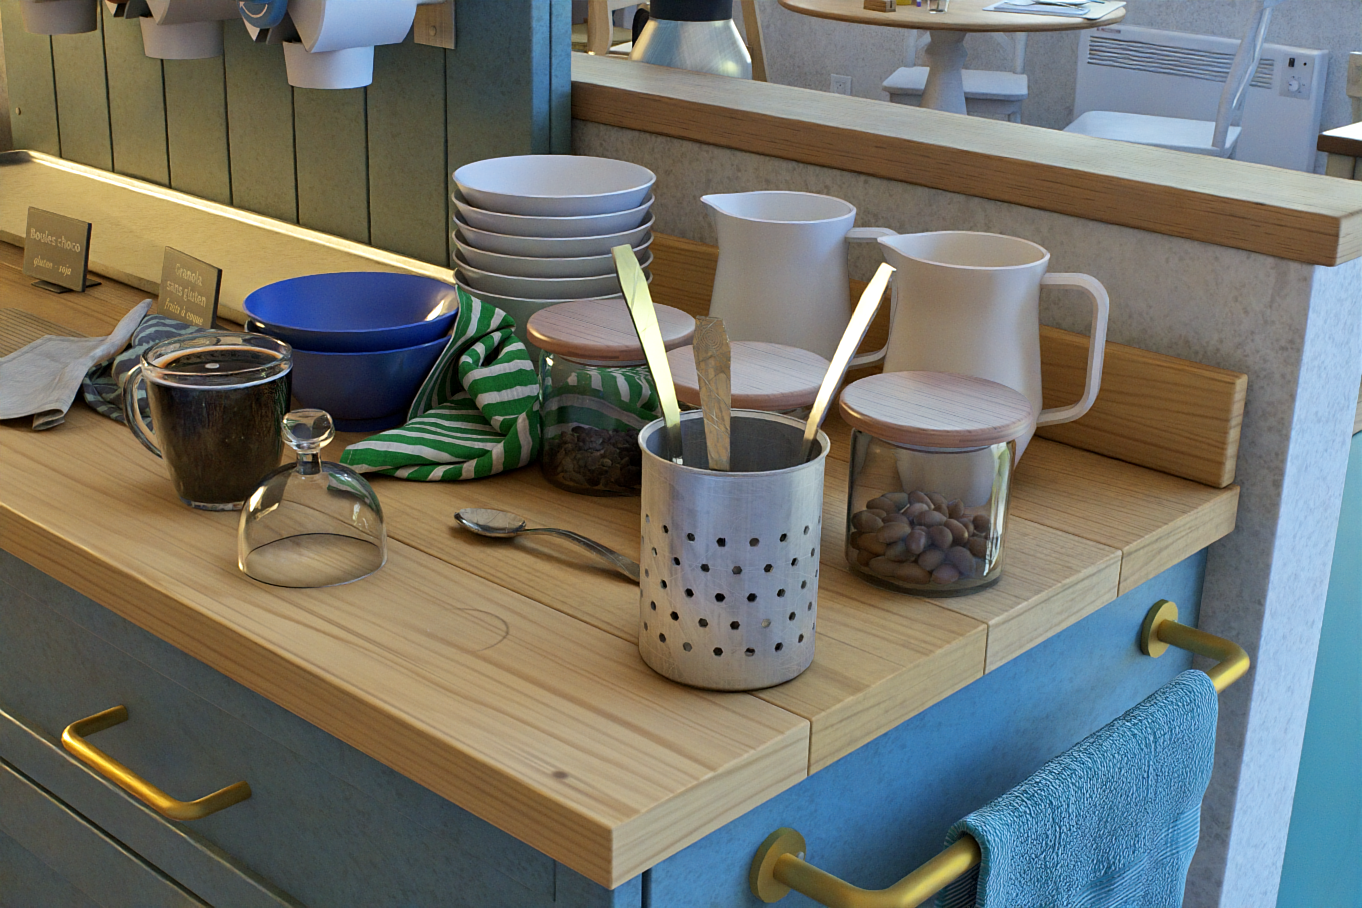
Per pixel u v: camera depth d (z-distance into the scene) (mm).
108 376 1232
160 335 1224
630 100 1397
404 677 858
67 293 1458
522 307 1239
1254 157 5142
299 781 945
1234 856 1218
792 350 1035
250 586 948
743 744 807
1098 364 1066
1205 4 5217
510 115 1419
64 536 1003
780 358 1020
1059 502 1086
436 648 887
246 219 1674
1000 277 1041
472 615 923
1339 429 1163
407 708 830
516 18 1388
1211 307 1121
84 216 1688
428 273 1514
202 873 1027
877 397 960
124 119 1794
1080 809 927
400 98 1503
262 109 1635
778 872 854
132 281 1473
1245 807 1210
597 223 1226
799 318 1154
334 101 1562
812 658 877
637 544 1012
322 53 1350
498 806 789
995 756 1003
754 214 1211
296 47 1354
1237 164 1185
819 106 1349
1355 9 4929
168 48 1480
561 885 803
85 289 1448
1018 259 1105
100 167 1845
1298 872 1418
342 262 1551
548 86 1408
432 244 1520
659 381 870
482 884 856
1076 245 1175
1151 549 1048
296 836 961
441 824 855
